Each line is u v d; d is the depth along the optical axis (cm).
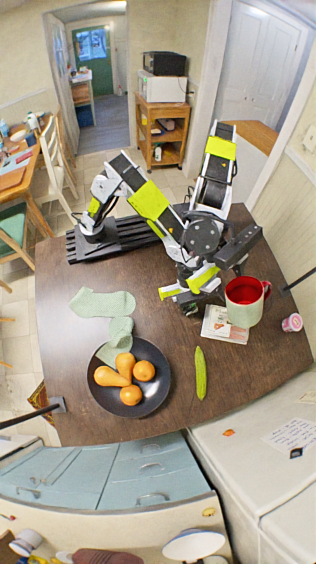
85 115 248.4
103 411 58.5
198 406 59.8
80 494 41.9
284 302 75.6
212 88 110.3
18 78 98.9
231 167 37.0
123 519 27.6
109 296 75.3
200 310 74.2
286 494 14.8
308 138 55.1
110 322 71.3
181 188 200.4
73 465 69.3
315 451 22.3
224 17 44.9
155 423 57.3
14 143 127.7
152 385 61.8
